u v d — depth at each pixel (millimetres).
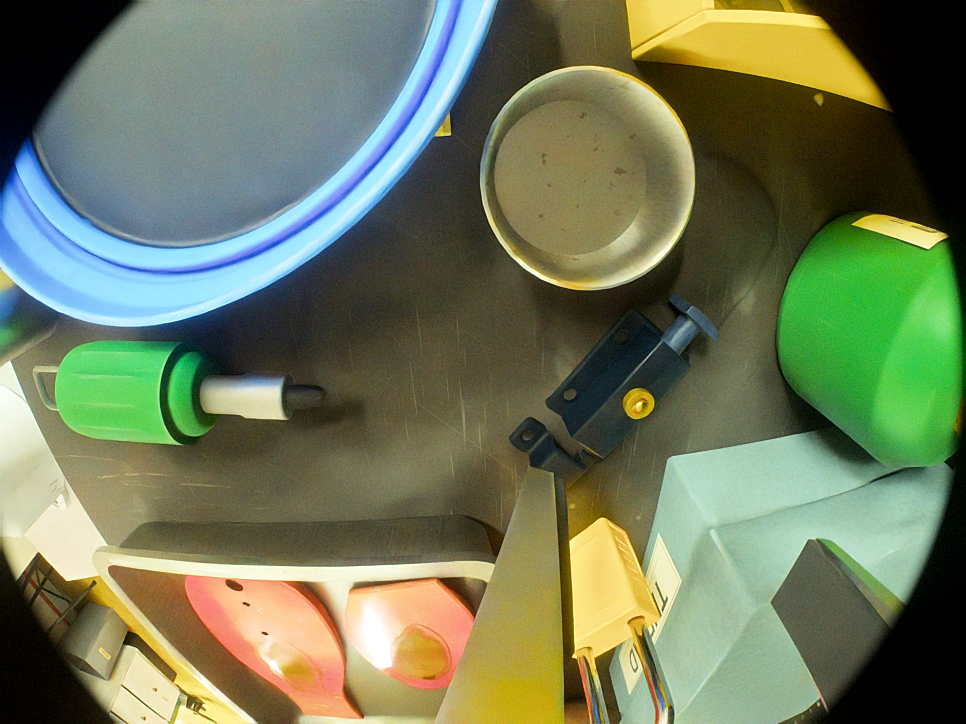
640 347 127
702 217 118
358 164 97
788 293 124
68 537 383
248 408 116
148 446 150
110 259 102
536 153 106
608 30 94
